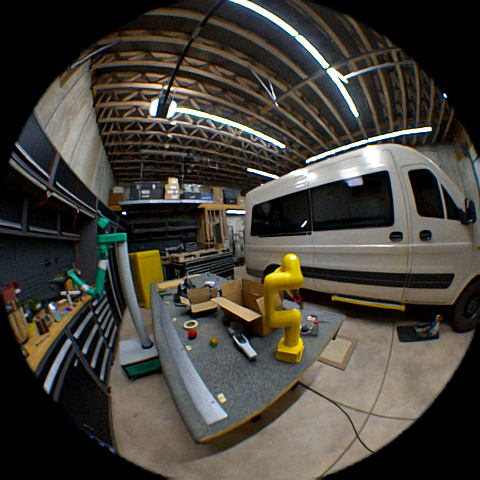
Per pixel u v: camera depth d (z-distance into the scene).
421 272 0.798
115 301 1.786
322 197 1.972
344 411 0.391
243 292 1.242
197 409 0.286
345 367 0.879
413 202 0.871
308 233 2.239
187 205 4.203
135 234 4.497
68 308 0.528
